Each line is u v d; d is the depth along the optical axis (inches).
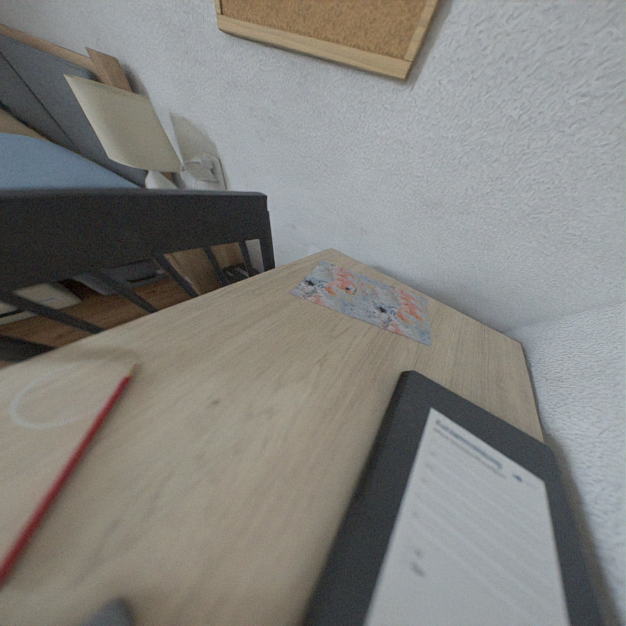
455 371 10.69
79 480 4.69
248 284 11.39
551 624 4.54
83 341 6.91
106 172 27.22
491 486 6.33
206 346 7.97
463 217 13.21
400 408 7.50
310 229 21.88
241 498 5.18
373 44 9.69
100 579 3.88
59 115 28.57
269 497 5.32
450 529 5.30
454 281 17.02
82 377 6.16
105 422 5.55
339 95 12.06
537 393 11.36
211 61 14.62
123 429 5.54
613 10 6.59
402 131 11.70
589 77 7.60
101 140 18.97
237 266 32.88
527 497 6.38
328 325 10.69
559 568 5.31
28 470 4.60
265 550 4.67
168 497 4.86
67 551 4.00
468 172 11.45
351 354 9.65
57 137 35.68
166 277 42.94
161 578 4.06
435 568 4.70
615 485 6.86
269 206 22.75
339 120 12.99
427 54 9.23
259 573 4.41
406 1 8.36
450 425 7.51
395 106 11.08
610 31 6.84
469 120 10.00
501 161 10.44
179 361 7.27
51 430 5.16
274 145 16.82
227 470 5.49
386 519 5.11
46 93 25.91
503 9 7.54
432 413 7.68
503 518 5.79
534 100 8.60
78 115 25.64
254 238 11.04
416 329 12.40
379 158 13.34
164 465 5.24
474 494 6.04
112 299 36.29
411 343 11.41
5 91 33.07
